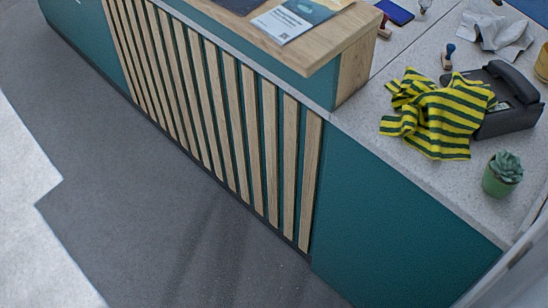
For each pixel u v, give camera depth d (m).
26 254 1.818
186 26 1.324
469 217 0.908
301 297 1.740
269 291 1.755
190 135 1.848
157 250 1.850
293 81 1.082
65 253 1.830
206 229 1.907
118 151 2.134
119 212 1.949
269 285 1.769
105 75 2.351
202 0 0.982
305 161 1.283
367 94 1.089
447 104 0.956
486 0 1.331
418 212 1.036
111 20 1.727
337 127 1.071
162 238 1.882
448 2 1.312
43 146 2.155
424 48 1.186
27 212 1.939
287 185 1.467
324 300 1.732
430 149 0.989
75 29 2.257
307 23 0.925
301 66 0.864
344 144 1.091
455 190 0.937
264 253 1.847
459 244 0.989
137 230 1.901
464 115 0.957
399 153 0.992
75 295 1.723
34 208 1.952
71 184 2.029
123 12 1.582
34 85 2.405
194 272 1.798
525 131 1.027
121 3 1.545
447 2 1.312
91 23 1.985
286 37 0.900
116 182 2.036
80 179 2.045
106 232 1.892
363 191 1.157
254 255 1.842
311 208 1.443
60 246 1.848
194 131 1.817
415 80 1.004
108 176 2.054
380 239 1.244
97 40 2.069
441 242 1.038
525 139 1.014
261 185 1.632
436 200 0.960
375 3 1.295
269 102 1.225
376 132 1.024
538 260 0.541
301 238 1.663
